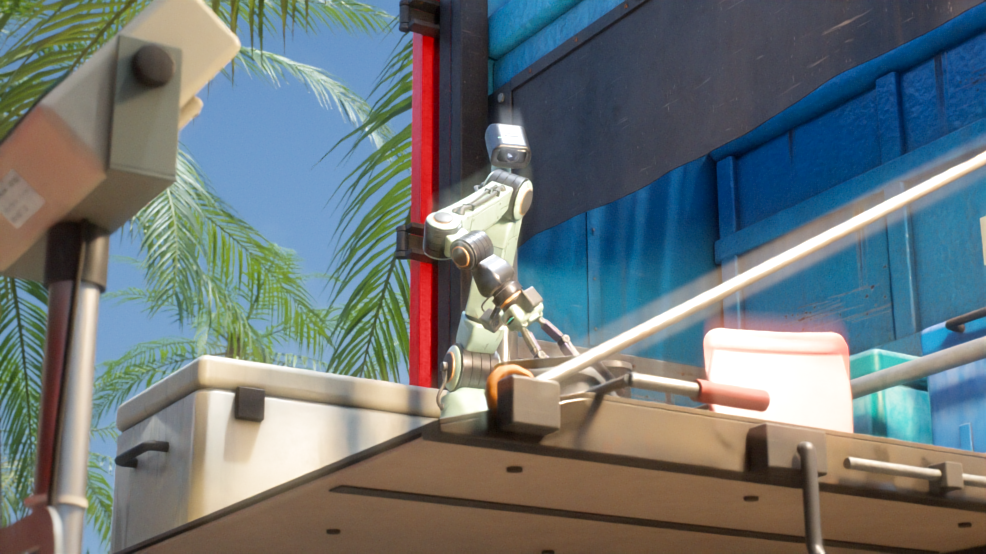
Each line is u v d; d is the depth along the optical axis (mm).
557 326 3967
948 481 1886
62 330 1314
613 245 4118
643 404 1729
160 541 2203
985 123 3551
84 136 1239
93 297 1333
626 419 1713
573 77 3697
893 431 2928
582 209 3570
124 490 3176
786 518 2017
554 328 2433
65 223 1337
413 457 1695
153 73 1260
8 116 7736
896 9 2862
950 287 3589
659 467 1743
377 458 1702
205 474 2908
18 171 1305
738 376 2133
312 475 1809
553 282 3995
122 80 1259
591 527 2062
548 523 2035
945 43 3707
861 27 2934
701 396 1703
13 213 1355
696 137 3282
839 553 2253
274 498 1892
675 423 1744
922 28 2804
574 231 4067
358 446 3072
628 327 4076
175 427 3008
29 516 1163
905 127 3779
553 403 1637
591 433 1686
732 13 3251
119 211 1317
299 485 1883
